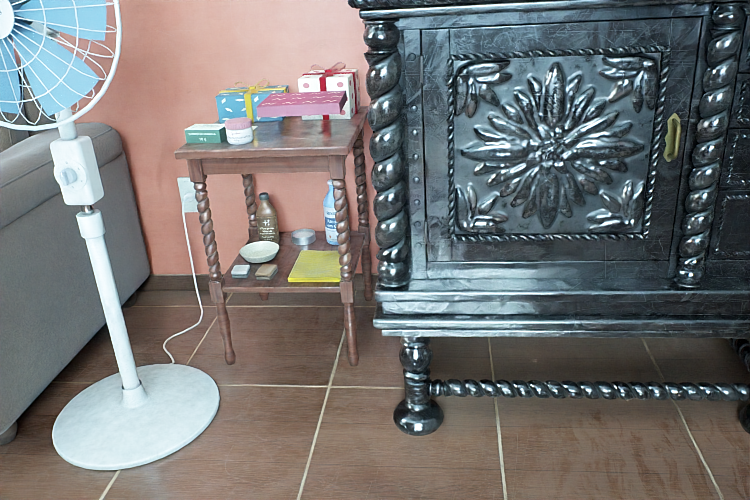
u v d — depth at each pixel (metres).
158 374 1.725
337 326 1.959
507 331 1.374
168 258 2.192
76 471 1.447
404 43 1.214
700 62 1.173
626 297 1.315
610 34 1.170
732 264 1.324
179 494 1.366
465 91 1.235
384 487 1.351
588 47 1.183
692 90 1.197
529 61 1.212
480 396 1.475
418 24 1.194
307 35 1.843
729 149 1.230
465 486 1.341
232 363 1.802
